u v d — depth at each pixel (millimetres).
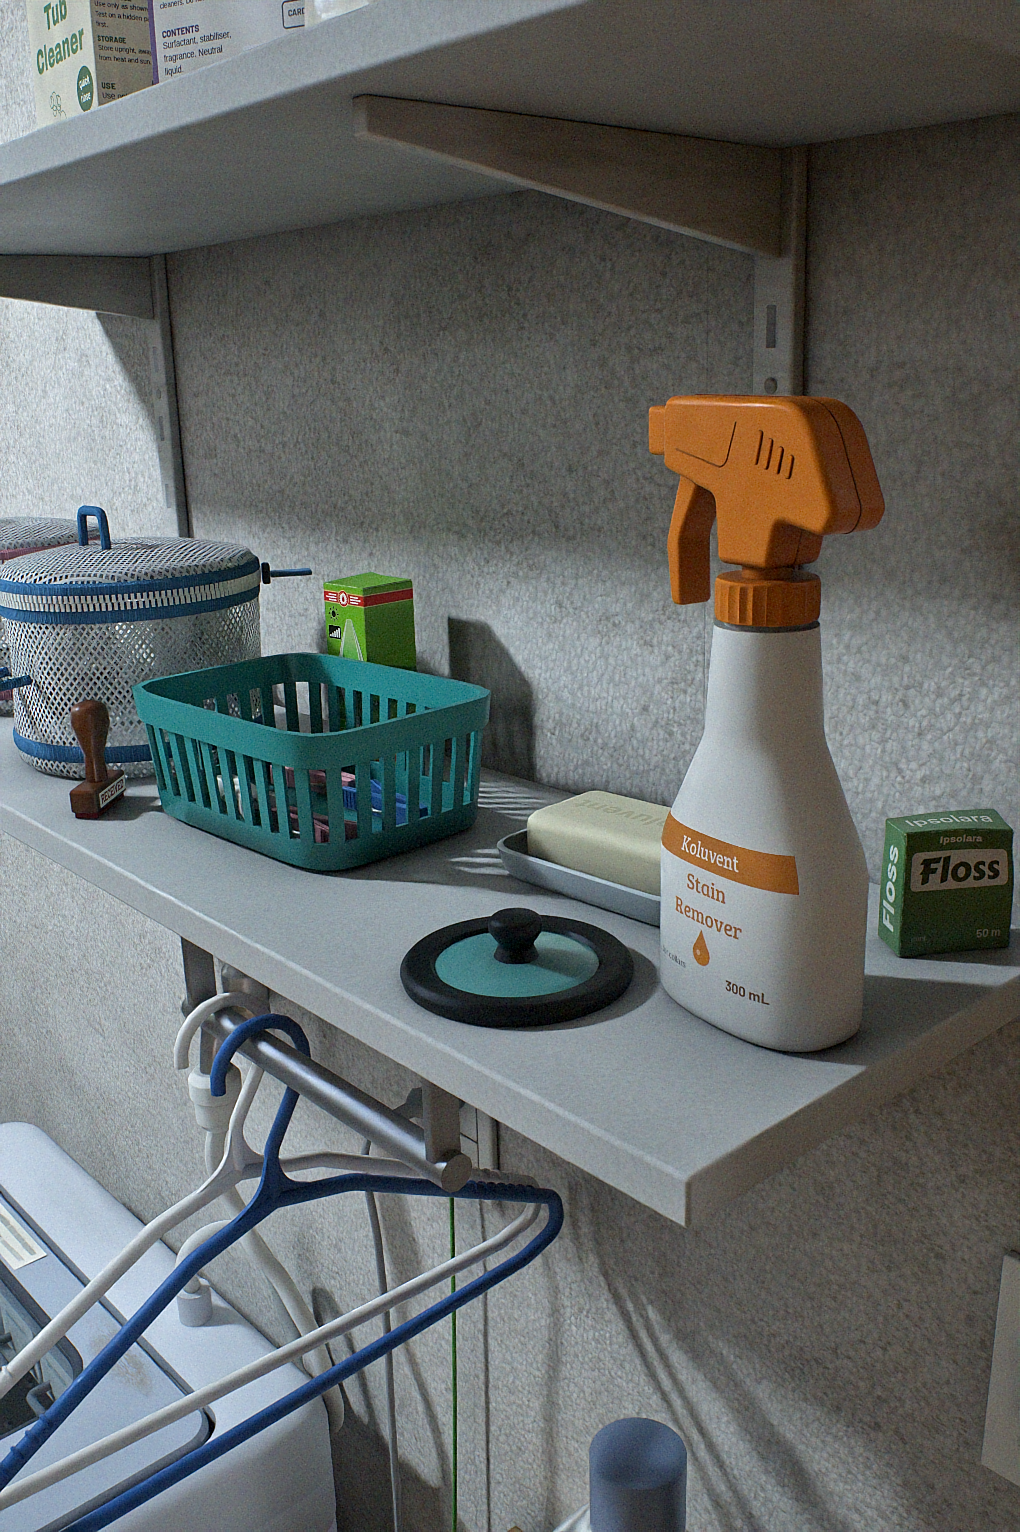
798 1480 739
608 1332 842
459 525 786
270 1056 611
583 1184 829
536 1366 911
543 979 502
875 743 602
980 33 376
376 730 619
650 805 617
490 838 676
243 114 452
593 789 747
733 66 400
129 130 500
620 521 690
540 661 758
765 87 432
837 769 620
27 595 763
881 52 384
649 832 581
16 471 1251
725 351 618
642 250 641
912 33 361
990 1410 621
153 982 1257
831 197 560
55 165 550
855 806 617
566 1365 884
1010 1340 604
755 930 449
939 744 577
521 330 714
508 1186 774
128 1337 604
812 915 439
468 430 763
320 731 785
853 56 389
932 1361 650
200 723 658
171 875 638
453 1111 525
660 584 678
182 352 980
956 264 525
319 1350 1005
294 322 867
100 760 731
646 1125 417
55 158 548
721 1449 783
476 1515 1017
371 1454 1129
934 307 536
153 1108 1323
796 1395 726
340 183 629
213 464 980
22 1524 882
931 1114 620
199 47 644
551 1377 900
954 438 542
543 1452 928
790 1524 751
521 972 507
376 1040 502
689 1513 819
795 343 580
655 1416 824
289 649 954
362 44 391
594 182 496
